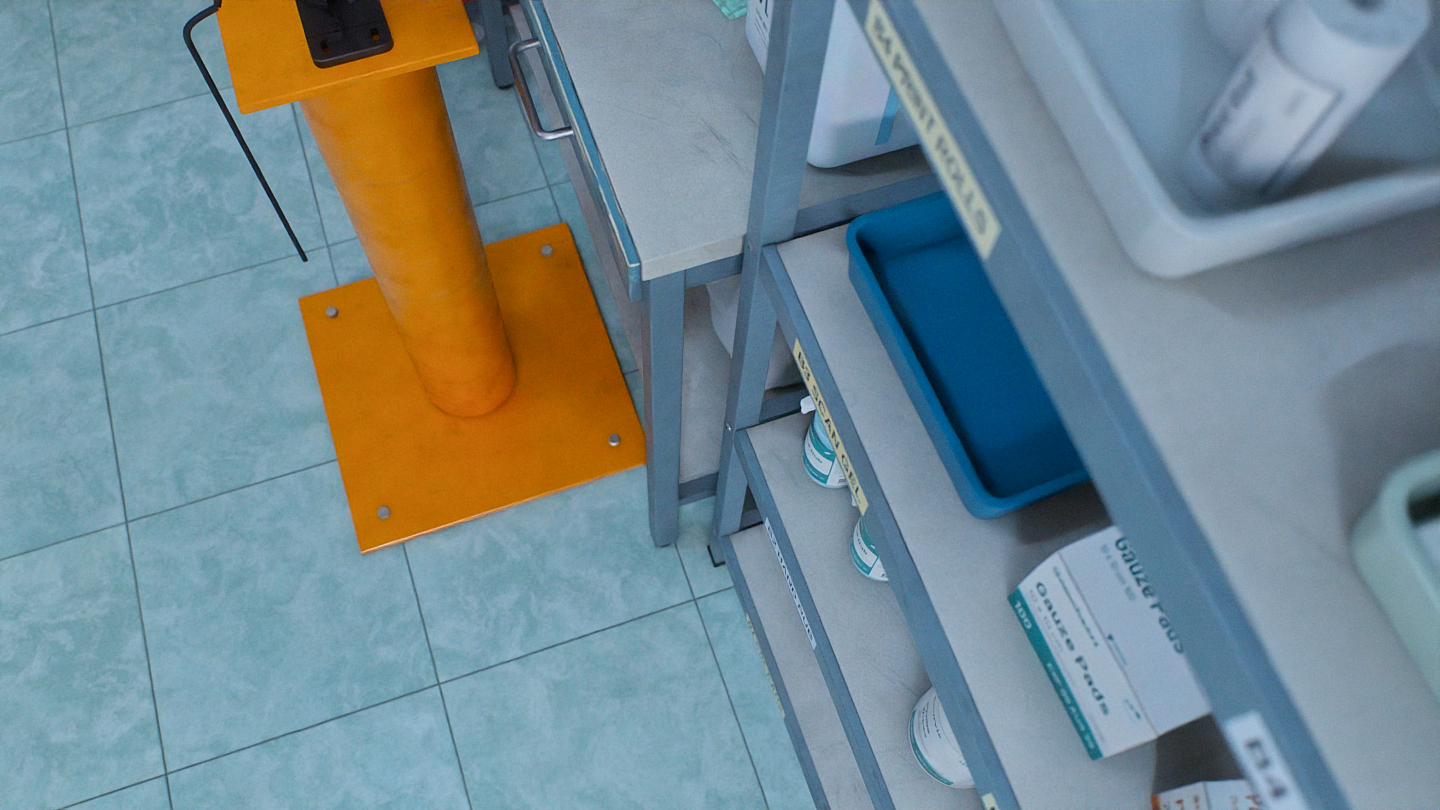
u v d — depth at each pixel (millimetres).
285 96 1045
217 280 1947
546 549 1767
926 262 931
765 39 1010
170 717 1652
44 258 1957
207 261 1961
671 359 1191
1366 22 414
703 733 1660
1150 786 773
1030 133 533
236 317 1919
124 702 1659
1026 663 805
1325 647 437
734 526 1613
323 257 1970
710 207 1002
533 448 1821
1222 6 543
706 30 1083
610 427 1839
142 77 2118
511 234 1997
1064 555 719
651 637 1716
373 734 1649
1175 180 518
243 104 1039
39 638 1693
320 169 2043
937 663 809
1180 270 490
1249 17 528
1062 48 493
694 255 996
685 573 1759
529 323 1912
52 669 1675
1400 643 439
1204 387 481
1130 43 550
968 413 877
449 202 1355
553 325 1912
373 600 1729
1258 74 448
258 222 1995
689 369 1677
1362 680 432
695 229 992
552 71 1080
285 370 1881
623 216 1000
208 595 1726
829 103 928
